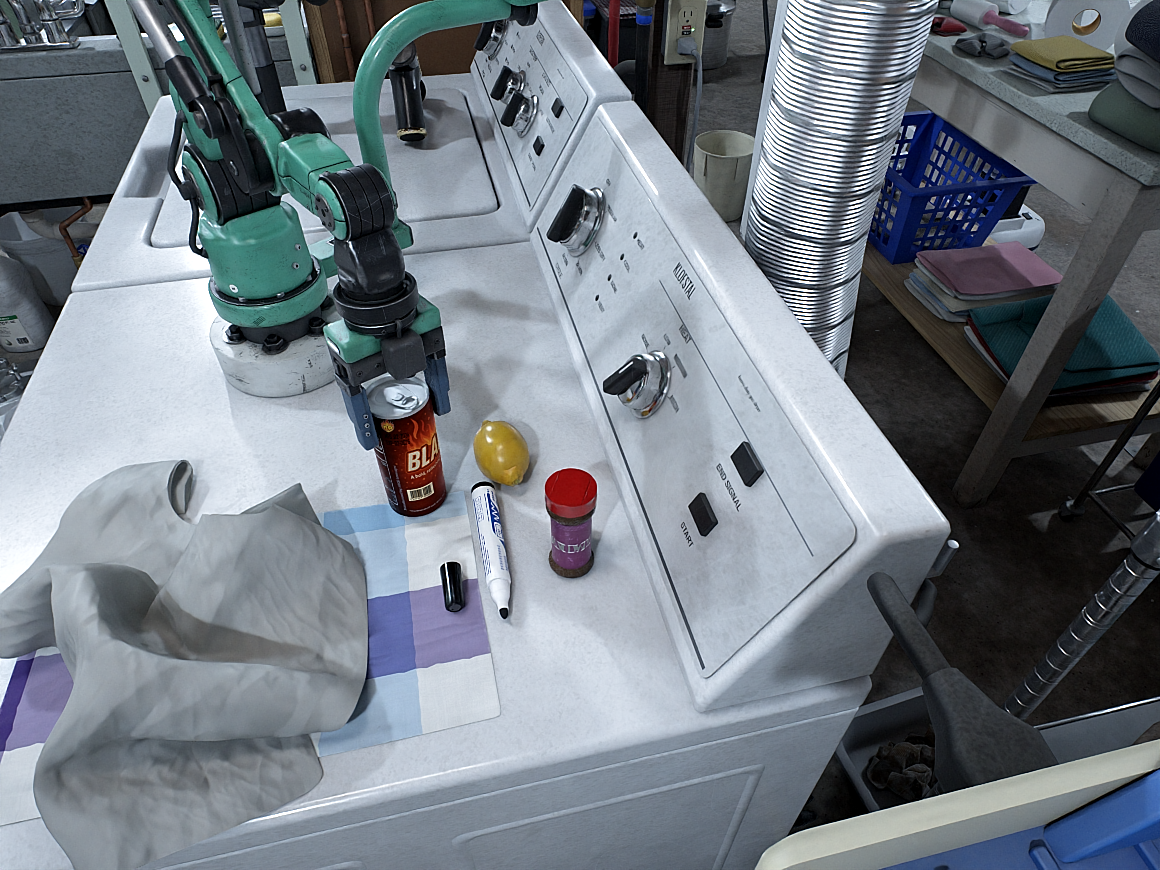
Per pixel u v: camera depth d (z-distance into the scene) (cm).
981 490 181.9
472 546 63.7
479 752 51.2
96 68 174.8
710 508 55.4
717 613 52.5
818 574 45.7
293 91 138.3
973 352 193.7
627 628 58.1
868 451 47.4
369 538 64.3
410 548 63.5
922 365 227.8
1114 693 151.9
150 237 100.6
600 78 94.0
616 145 83.0
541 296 91.0
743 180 280.2
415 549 63.4
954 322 203.2
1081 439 178.2
